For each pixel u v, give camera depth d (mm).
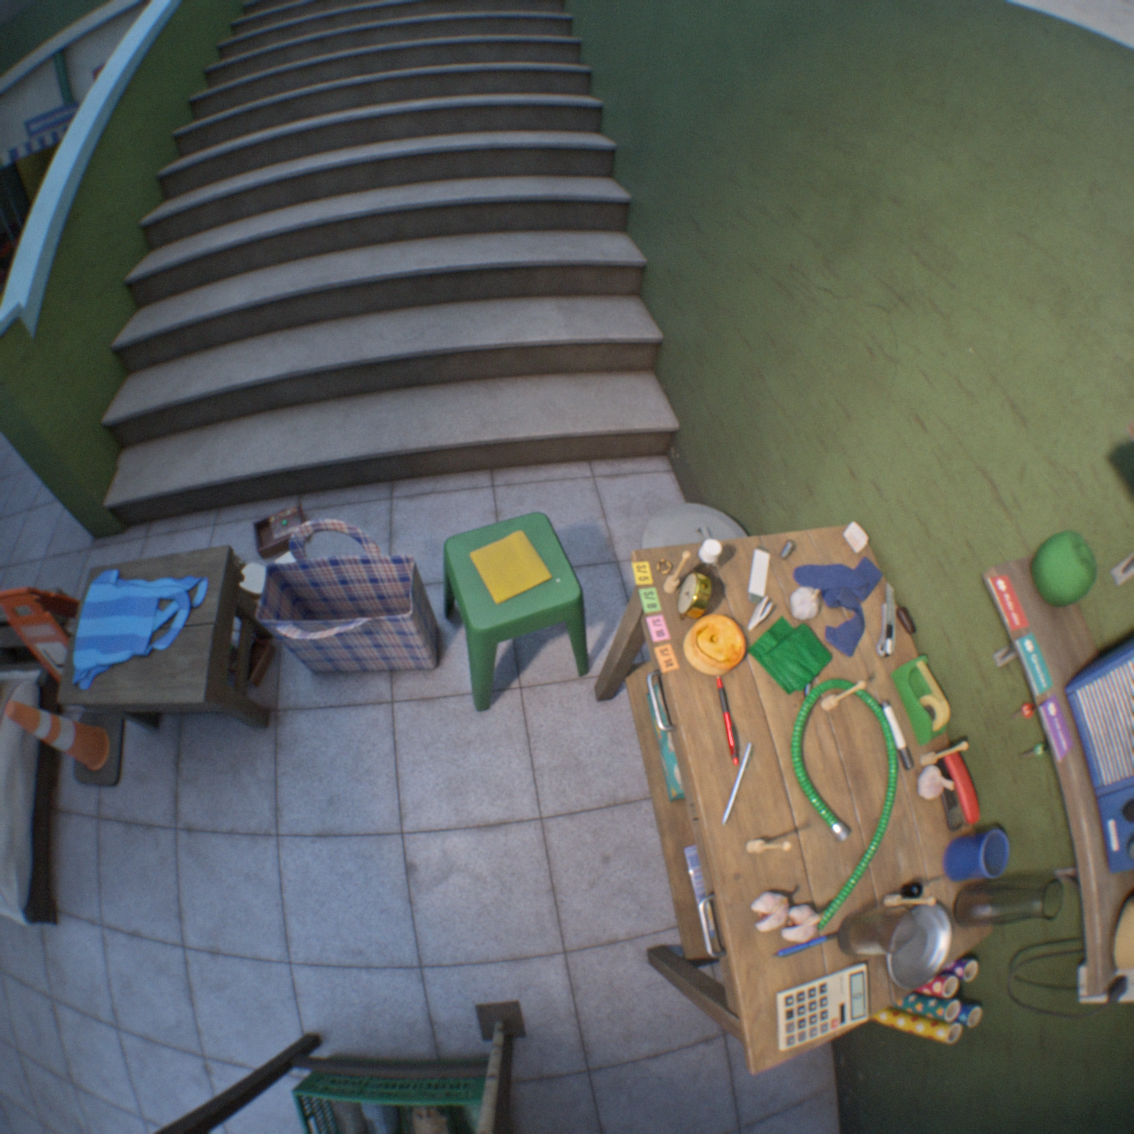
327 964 967
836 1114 658
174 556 1159
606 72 1684
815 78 619
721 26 799
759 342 1191
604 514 1828
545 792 1297
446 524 1770
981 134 349
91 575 1101
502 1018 929
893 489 809
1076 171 228
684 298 1580
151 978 802
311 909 1051
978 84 293
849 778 643
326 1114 610
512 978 1002
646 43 1225
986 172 380
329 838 1173
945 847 563
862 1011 415
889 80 452
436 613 1580
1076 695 323
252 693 1381
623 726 1411
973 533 620
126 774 1162
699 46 941
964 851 513
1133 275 218
